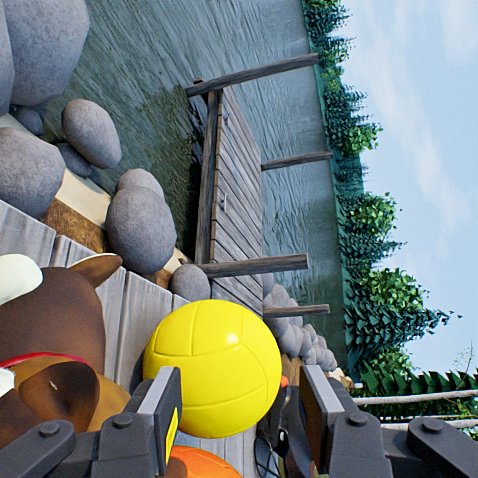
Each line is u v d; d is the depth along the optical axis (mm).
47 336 203
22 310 212
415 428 77
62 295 242
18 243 325
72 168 1427
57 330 211
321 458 91
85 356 220
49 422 78
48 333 205
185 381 400
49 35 955
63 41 1005
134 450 72
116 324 463
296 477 3375
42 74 1025
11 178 774
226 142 2784
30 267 240
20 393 144
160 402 96
